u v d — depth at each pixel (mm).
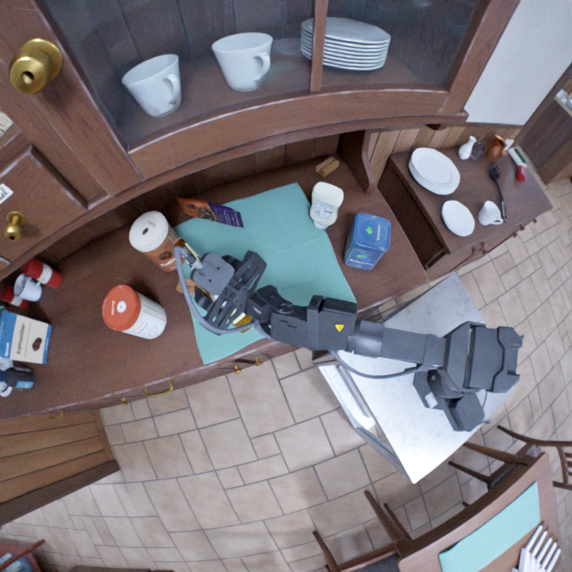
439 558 493
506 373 269
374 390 653
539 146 1878
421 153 852
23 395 539
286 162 765
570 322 1485
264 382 1432
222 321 430
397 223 714
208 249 689
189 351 608
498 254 1678
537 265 1655
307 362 1466
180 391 1408
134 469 1230
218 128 223
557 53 395
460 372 299
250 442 1326
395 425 621
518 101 675
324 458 1292
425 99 251
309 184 753
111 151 188
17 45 60
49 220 216
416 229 947
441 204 834
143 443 1295
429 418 621
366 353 333
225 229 707
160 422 1344
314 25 146
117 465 1217
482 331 311
